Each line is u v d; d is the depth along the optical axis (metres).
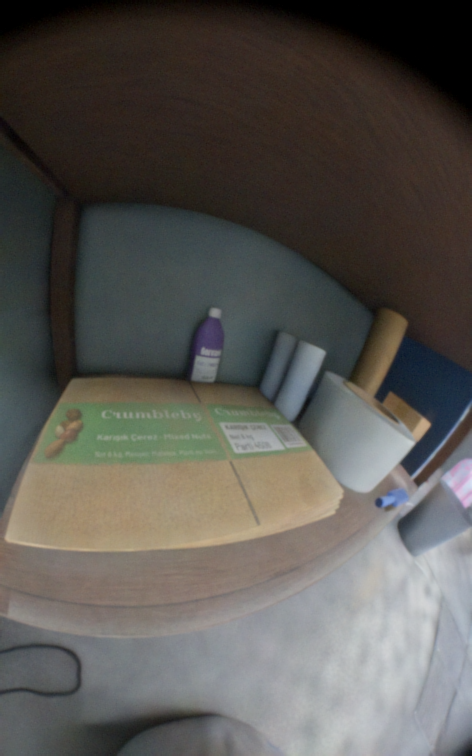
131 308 0.474
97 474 0.237
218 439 0.332
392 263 0.119
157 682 0.126
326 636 0.162
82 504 0.199
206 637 0.202
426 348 0.308
